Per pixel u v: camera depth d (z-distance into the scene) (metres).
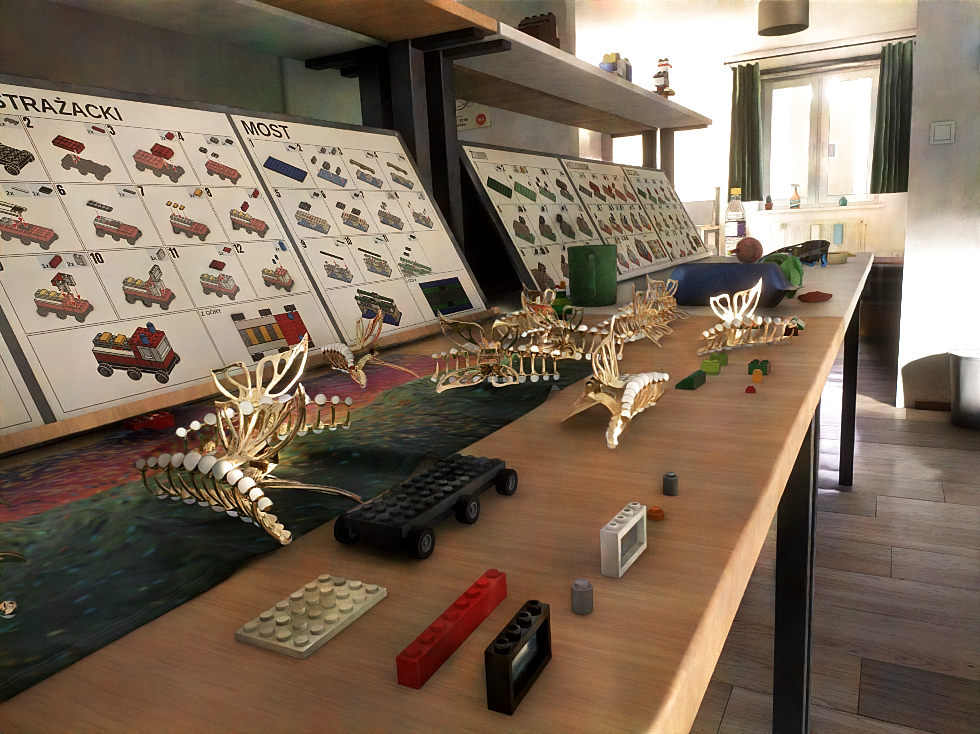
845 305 1.070
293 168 0.889
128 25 3.570
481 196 1.265
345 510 0.381
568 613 0.271
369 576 0.308
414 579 0.303
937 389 3.170
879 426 2.994
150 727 0.219
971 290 3.042
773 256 1.385
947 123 2.962
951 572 1.789
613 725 0.210
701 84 8.240
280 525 0.343
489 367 0.643
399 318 0.925
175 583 0.309
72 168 0.645
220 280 0.722
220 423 0.393
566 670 0.236
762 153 8.215
